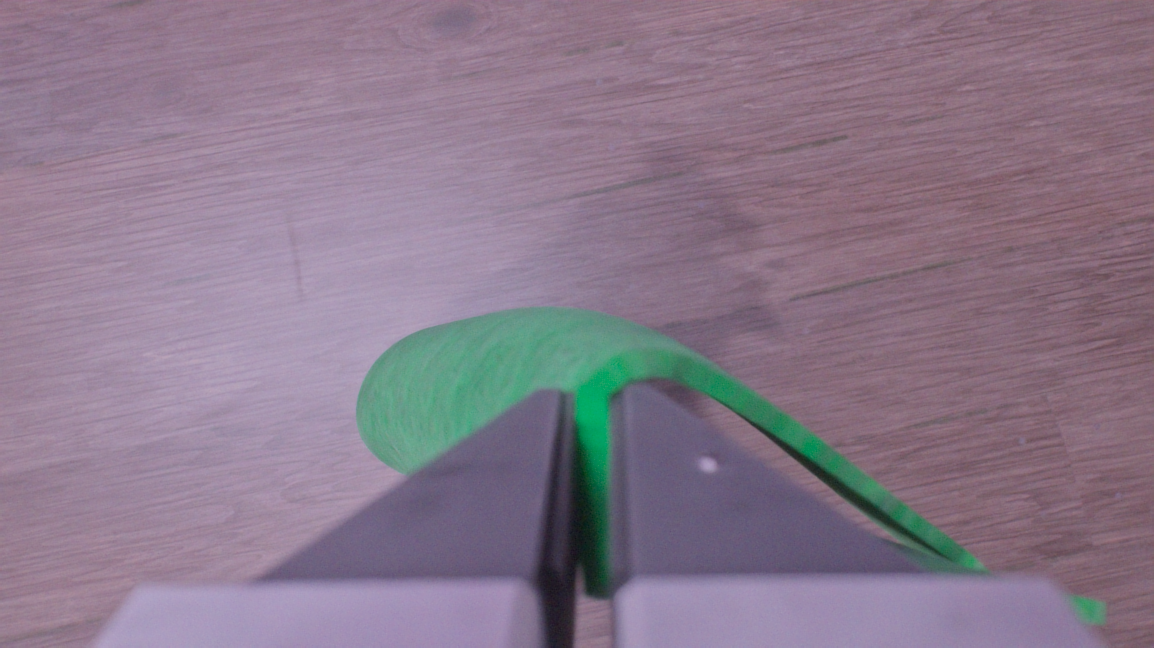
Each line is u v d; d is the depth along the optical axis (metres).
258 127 0.481
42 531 0.448
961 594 0.052
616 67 0.489
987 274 0.475
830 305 0.471
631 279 0.472
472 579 0.062
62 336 0.463
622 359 0.099
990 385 0.466
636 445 0.082
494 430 0.087
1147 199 0.482
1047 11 0.497
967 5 0.497
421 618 0.053
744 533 0.066
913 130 0.486
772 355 0.467
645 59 0.490
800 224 0.477
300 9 0.491
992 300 0.473
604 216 0.477
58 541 0.448
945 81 0.491
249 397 0.460
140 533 0.449
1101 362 0.469
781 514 0.068
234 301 0.467
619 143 0.483
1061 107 0.489
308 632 0.052
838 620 0.051
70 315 0.465
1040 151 0.485
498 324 0.208
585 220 0.476
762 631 0.050
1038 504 0.457
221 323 0.465
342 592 0.056
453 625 0.052
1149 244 0.479
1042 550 0.454
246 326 0.465
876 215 0.479
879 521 0.207
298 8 0.491
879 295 0.472
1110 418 0.464
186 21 0.489
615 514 0.075
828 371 0.466
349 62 0.487
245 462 0.455
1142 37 0.496
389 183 0.478
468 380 0.180
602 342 0.122
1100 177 0.484
